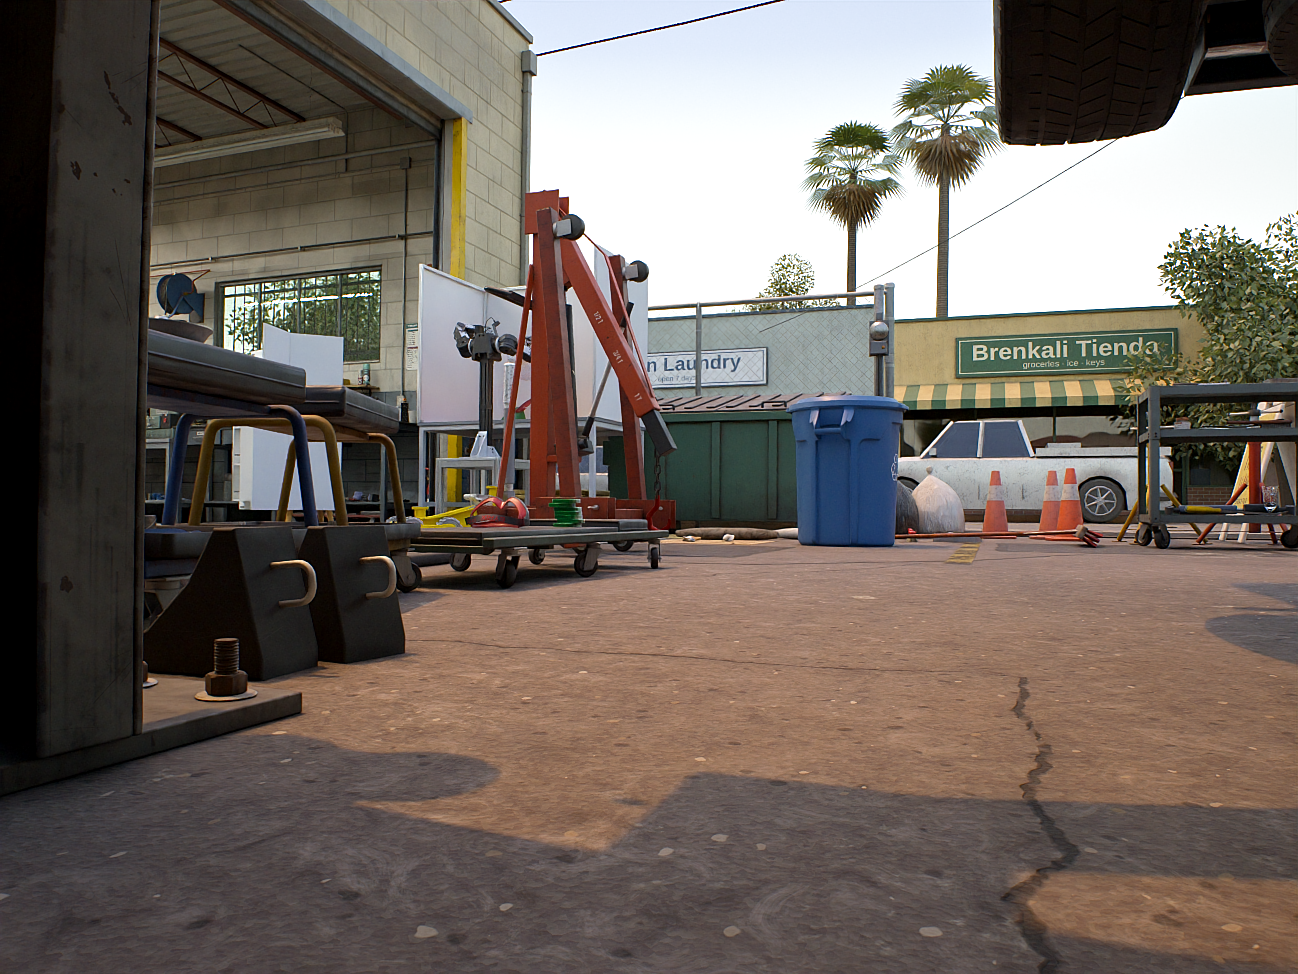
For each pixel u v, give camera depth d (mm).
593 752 672
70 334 575
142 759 633
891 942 375
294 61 7850
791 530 5765
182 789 568
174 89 8358
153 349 1108
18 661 660
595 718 783
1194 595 1987
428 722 761
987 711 818
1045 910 404
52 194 563
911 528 6078
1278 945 367
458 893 421
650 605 1719
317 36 6041
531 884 432
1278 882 431
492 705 830
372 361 8667
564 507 2631
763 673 1007
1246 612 1642
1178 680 968
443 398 6706
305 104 8721
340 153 8866
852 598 1886
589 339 6870
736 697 876
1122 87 1302
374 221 8716
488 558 3291
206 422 8818
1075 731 741
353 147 8818
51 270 563
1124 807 547
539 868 452
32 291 662
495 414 7157
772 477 6454
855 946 371
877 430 4625
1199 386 4572
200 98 7867
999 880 439
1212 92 2307
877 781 603
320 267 8918
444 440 7310
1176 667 1051
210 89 8369
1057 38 1247
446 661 1067
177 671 955
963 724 767
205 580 948
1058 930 384
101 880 425
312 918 391
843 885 434
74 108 574
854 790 584
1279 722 769
